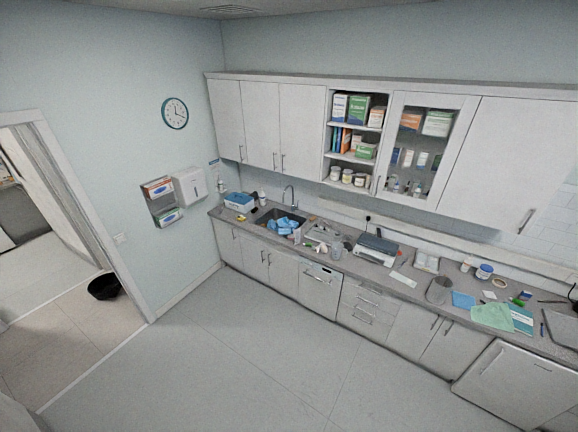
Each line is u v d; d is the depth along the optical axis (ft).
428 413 6.507
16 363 7.588
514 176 4.494
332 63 6.186
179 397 6.826
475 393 6.351
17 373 7.351
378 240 7.002
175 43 6.433
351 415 6.476
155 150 6.884
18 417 5.301
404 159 5.674
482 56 4.711
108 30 5.226
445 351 6.371
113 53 5.420
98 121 5.581
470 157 4.711
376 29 5.379
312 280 7.854
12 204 11.496
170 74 6.574
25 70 4.440
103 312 9.070
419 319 6.314
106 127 5.745
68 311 9.110
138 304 7.998
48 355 7.786
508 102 4.063
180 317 8.889
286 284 8.848
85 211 5.890
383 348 7.937
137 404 6.693
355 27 5.565
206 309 9.163
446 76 5.135
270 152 7.296
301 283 8.257
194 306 9.273
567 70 4.243
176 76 6.723
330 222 8.539
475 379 6.123
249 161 7.947
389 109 5.053
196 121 7.676
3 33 4.112
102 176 5.994
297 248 7.412
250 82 6.499
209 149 8.438
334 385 7.060
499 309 5.570
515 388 5.619
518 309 5.567
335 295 7.602
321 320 8.773
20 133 7.360
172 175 7.500
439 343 6.347
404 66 5.432
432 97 4.574
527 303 5.770
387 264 6.682
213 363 7.570
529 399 5.562
